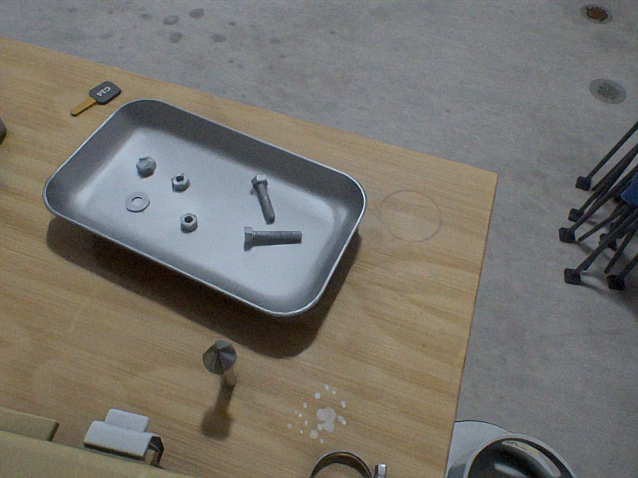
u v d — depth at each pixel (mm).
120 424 294
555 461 826
